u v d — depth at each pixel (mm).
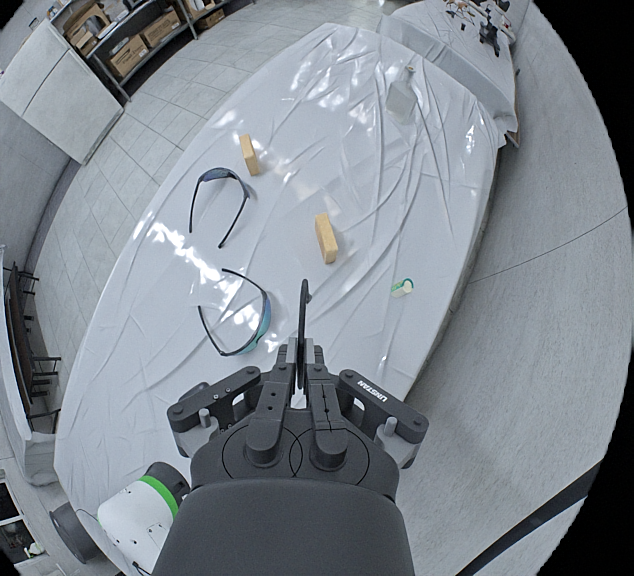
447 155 456
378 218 466
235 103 567
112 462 484
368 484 59
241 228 510
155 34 1433
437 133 469
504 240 790
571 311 220
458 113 466
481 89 536
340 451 66
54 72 712
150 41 1462
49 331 1558
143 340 514
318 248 477
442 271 419
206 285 505
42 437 791
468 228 407
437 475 491
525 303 484
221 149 554
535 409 256
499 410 404
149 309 521
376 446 75
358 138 500
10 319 1230
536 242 493
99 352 531
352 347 440
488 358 592
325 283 465
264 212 507
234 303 488
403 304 433
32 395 1209
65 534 484
